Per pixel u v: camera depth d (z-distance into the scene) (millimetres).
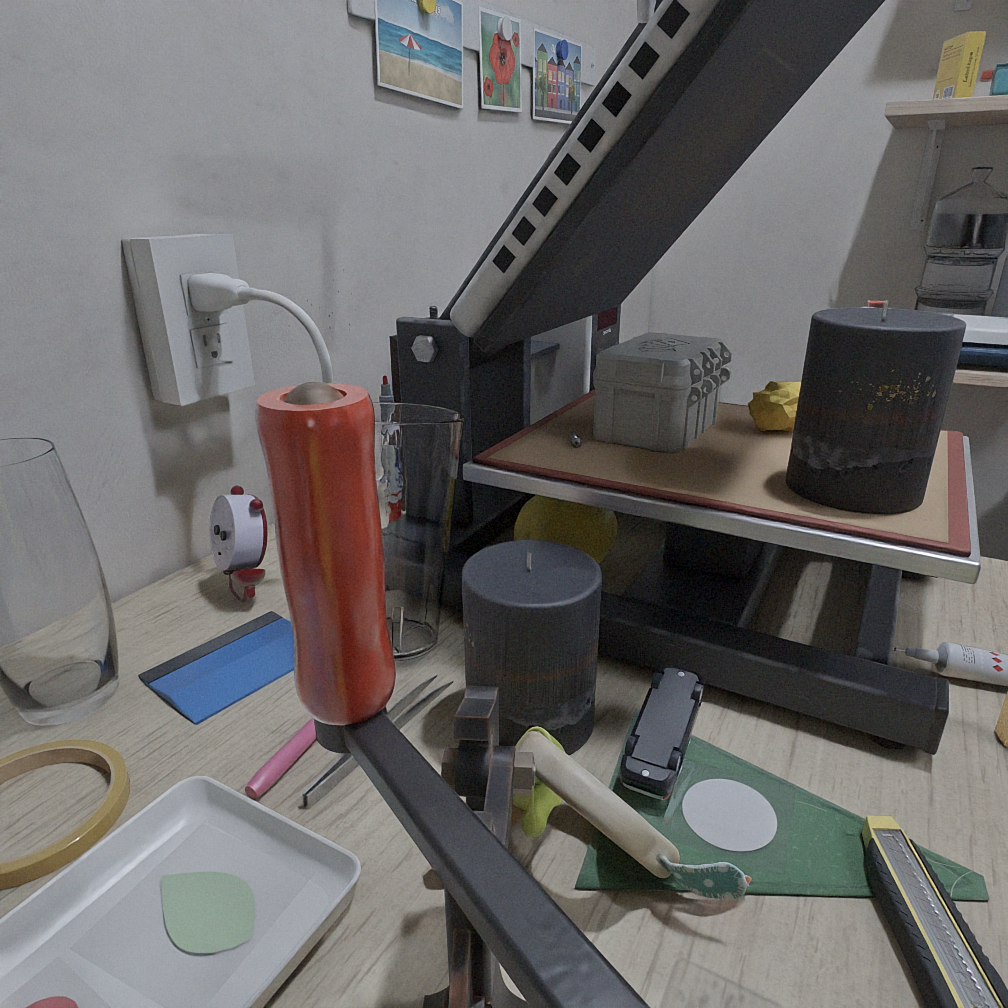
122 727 419
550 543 412
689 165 440
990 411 1291
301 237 649
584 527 542
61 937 298
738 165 532
